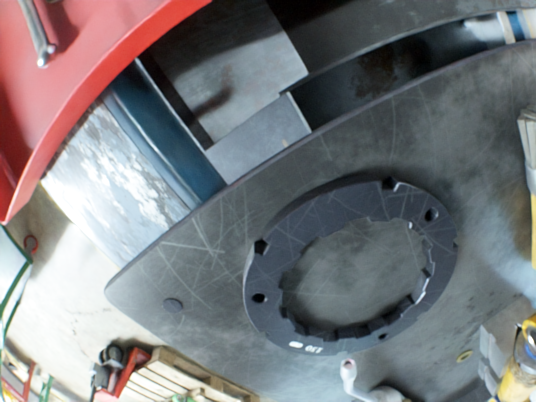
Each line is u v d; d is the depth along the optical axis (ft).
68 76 0.284
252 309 0.642
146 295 0.596
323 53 0.812
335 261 0.675
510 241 0.823
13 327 3.757
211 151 2.345
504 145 0.587
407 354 1.088
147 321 0.646
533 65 0.458
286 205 0.551
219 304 0.669
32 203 2.717
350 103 1.941
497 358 1.081
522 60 0.448
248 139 2.374
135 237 0.538
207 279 0.614
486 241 0.784
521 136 0.540
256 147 2.438
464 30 1.678
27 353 4.421
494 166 0.619
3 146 0.256
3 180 0.281
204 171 0.641
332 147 0.505
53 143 0.310
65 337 4.482
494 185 0.657
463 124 0.531
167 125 0.542
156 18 0.243
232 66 0.657
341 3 0.706
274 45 0.728
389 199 0.551
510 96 0.506
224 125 0.689
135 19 0.281
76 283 3.834
